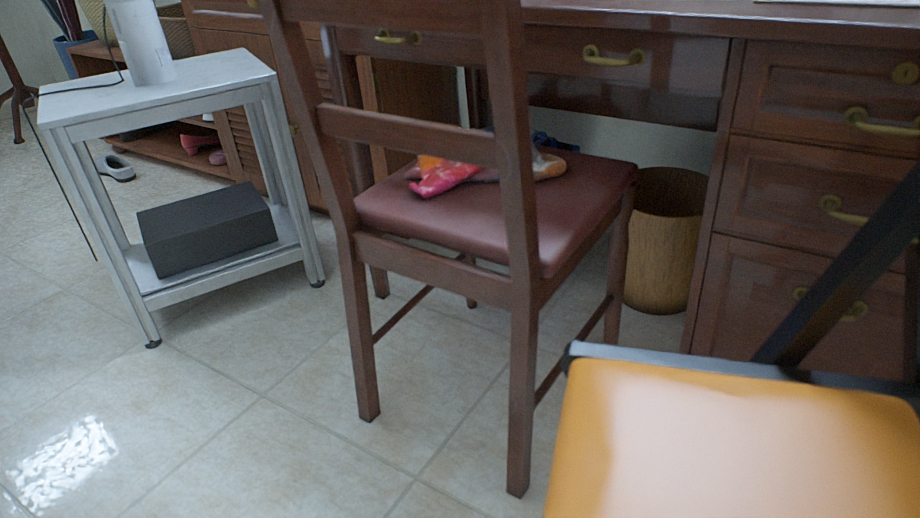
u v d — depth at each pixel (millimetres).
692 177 1449
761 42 796
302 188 1491
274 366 1394
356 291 1080
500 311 1508
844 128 793
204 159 2299
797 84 800
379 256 1016
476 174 1081
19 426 1289
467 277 921
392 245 990
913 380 675
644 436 596
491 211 992
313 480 1124
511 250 822
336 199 977
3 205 2235
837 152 812
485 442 1170
